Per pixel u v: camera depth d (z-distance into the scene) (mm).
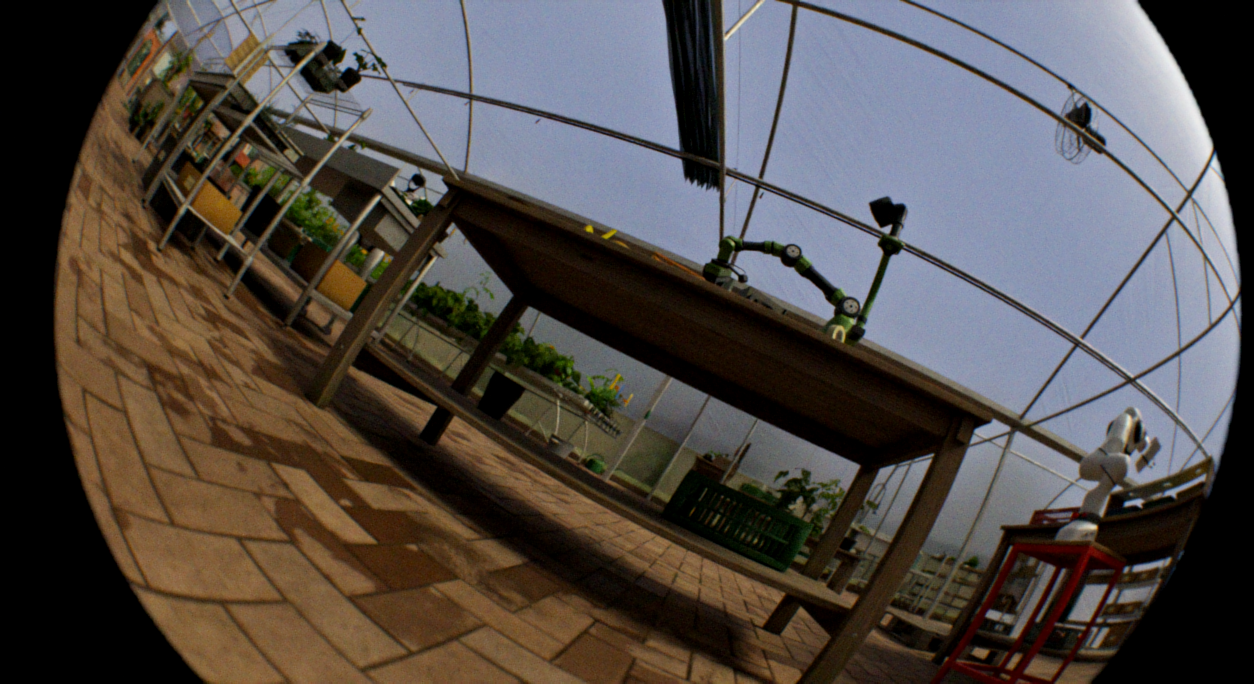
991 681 795
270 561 385
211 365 781
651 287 1222
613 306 1680
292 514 540
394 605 499
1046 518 1754
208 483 413
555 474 1107
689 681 724
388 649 384
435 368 8367
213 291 1357
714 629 1207
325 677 256
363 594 479
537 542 1321
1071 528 1023
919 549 893
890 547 929
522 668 518
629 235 4597
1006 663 1027
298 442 838
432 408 3088
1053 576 1153
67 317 238
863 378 1078
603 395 6194
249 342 1221
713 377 1833
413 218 2333
